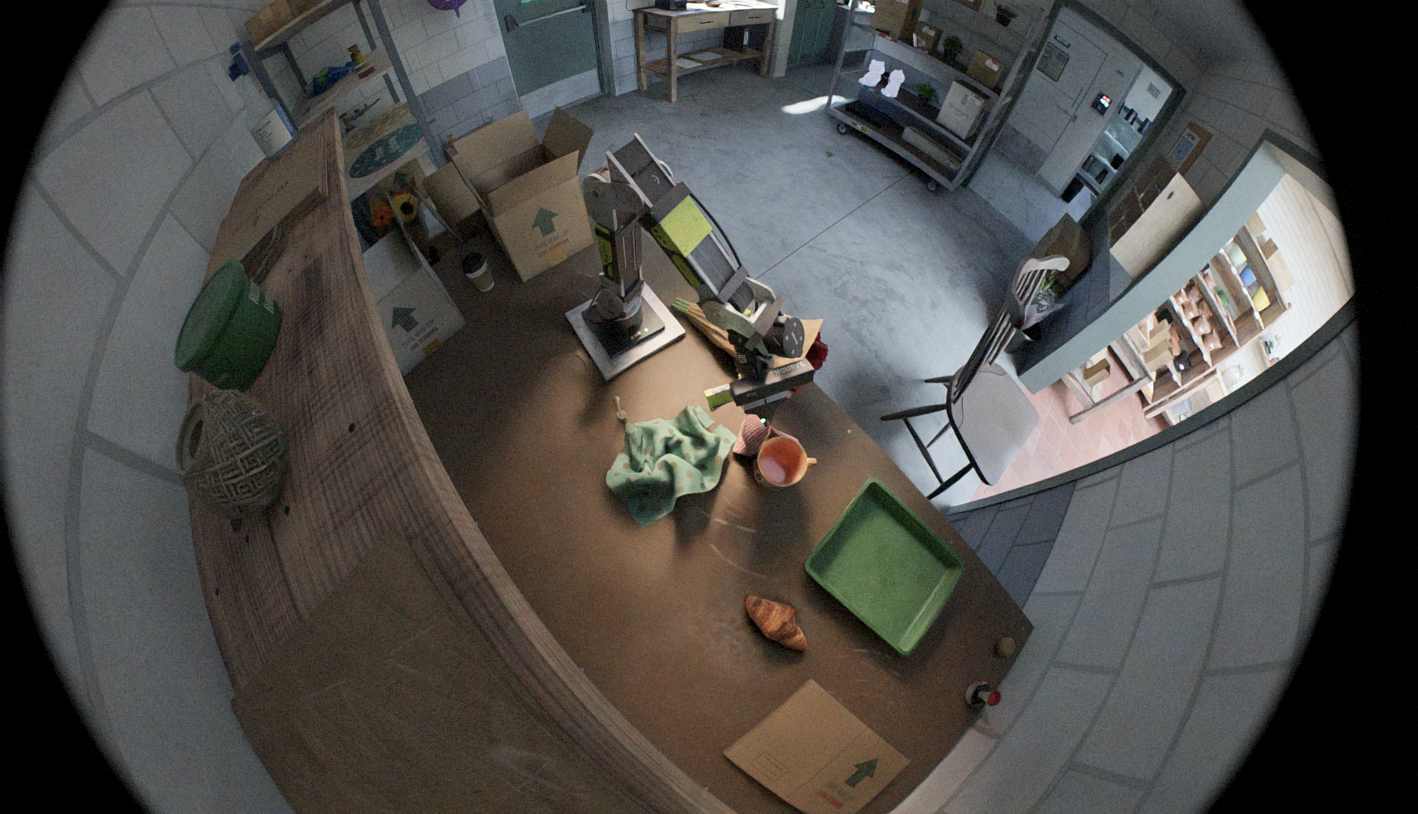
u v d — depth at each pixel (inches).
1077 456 62.03
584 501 27.80
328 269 8.39
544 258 35.94
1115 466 24.31
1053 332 65.39
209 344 4.88
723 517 27.33
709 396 24.71
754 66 136.00
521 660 4.73
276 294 8.17
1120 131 89.05
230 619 3.94
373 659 4.07
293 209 9.35
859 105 108.54
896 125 104.78
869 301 79.36
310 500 5.59
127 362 3.53
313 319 7.58
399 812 2.65
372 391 6.67
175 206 6.67
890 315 77.86
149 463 3.83
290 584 4.75
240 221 9.94
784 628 21.98
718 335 31.39
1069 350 54.96
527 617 5.34
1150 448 19.28
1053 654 16.80
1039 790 7.02
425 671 4.13
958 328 76.90
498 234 31.21
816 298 79.34
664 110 116.04
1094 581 18.10
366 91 62.54
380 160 46.12
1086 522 24.33
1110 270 47.66
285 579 4.86
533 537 26.53
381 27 26.11
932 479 62.23
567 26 92.28
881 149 109.70
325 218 9.67
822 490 28.03
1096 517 23.17
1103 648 12.13
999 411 49.26
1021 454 63.32
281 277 8.50
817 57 144.21
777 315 22.40
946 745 17.45
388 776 3.03
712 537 26.71
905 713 19.62
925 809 13.07
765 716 20.68
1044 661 17.10
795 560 25.83
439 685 4.06
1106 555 18.58
